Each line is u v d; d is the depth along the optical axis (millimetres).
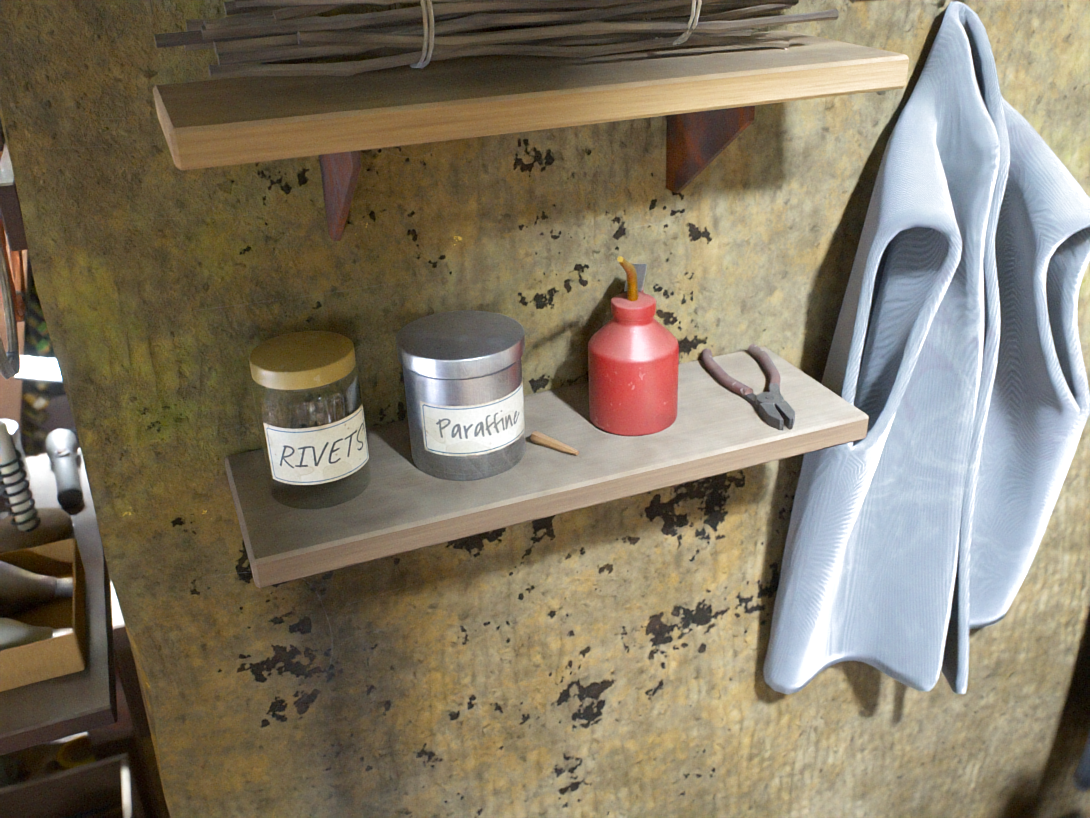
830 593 1271
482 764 1212
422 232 927
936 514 1193
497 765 1221
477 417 863
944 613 1222
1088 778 1538
